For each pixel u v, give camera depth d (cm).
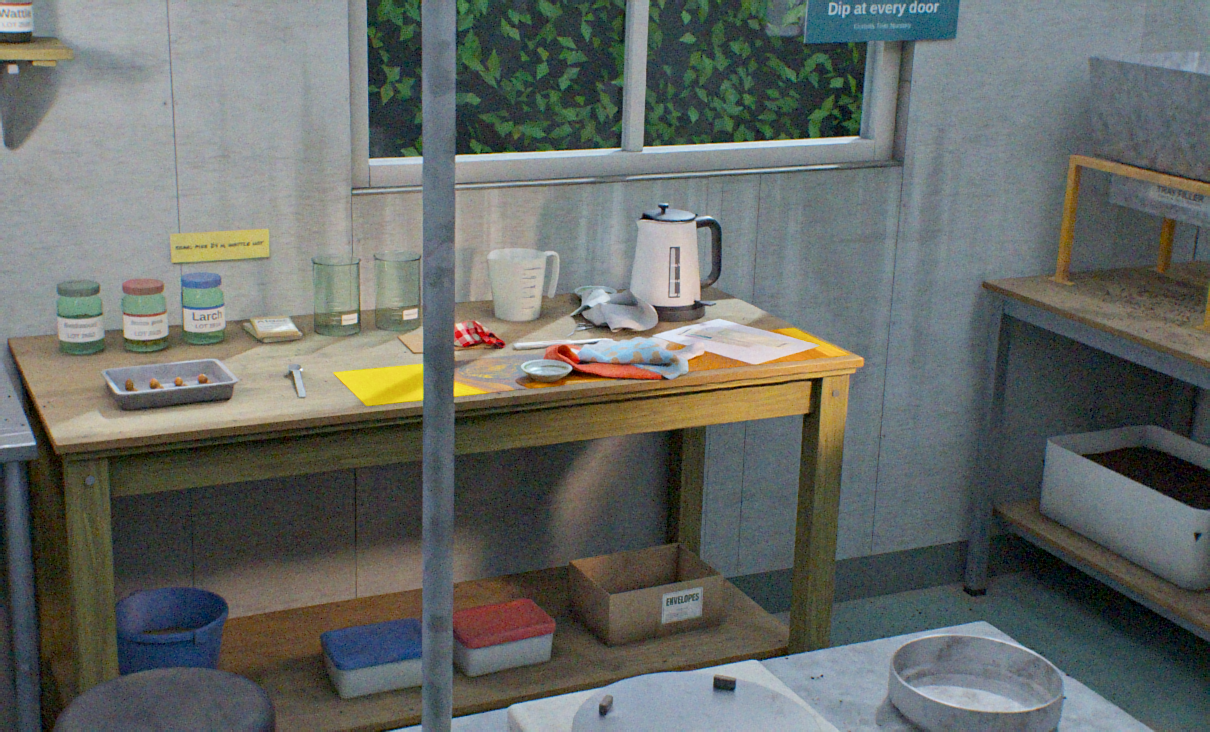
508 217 372.8
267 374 316.2
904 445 436.8
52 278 335.8
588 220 381.3
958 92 413.6
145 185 338.3
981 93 416.5
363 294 363.6
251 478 295.3
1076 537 426.9
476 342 338.0
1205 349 370.6
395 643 338.6
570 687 341.1
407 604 376.0
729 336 350.3
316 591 378.2
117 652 291.8
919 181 416.1
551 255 379.8
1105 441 447.2
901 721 198.1
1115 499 415.5
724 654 356.7
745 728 168.0
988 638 208.7
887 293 421.4
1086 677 406.1
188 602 336.1
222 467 292.5
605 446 399.4
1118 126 407.2
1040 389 450.5
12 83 306.9
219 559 366.5
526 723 170.2
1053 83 424.7
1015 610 441.1
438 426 112.0
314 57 345.4
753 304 405.8
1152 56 420.2
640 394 320.3
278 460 296.4
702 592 365.4
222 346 333.3
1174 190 405.1
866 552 441.2
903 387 431.5
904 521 443.7
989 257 431.5
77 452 277.5
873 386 427.5
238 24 337.4
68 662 346.1
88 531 283.7
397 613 371.4
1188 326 389.2
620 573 377.9
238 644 355.2
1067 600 448.5
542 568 401.3
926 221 420.3
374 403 300.7
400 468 378.6
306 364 323.2
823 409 340.1
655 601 360.4
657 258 359.8
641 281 362.6
